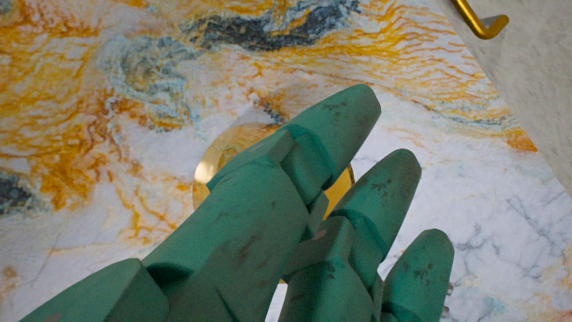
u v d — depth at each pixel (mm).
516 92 419
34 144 170
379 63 226
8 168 167
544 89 392
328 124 76
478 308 246
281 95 207
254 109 202
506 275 254
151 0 187
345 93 87
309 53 212
